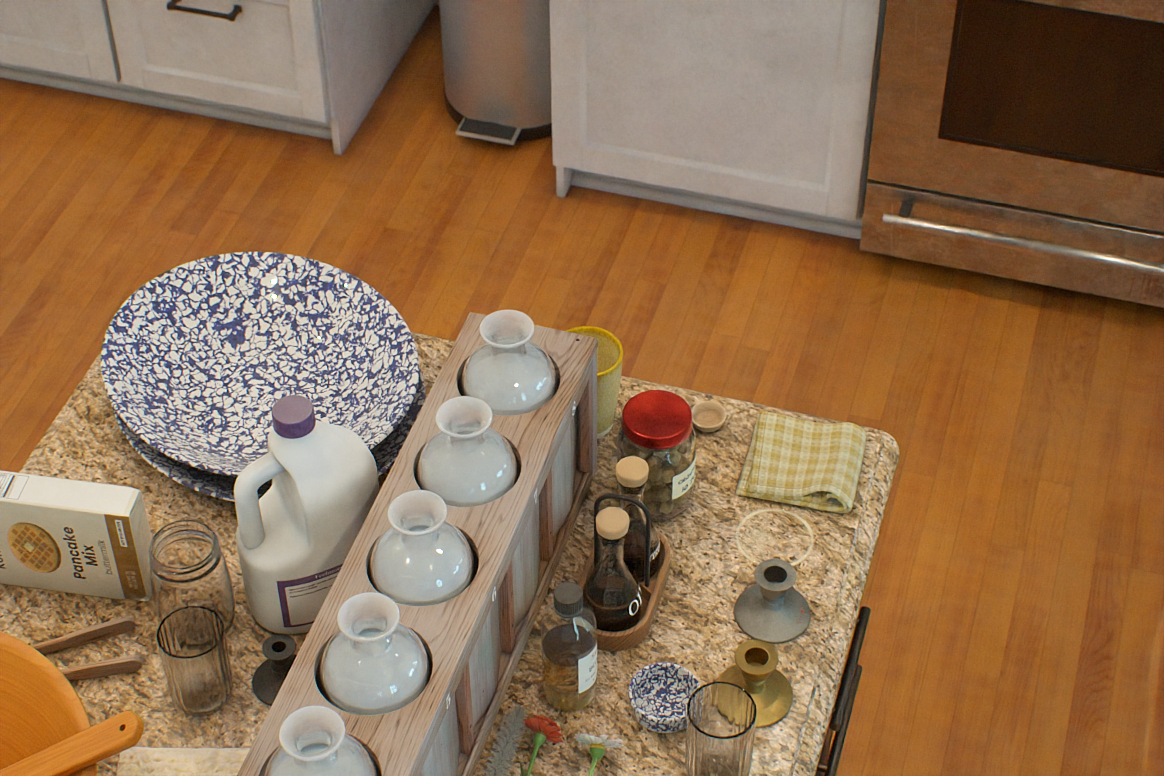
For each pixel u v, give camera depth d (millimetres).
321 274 2429
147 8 4042
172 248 3991
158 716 2064
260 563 2064
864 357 3754
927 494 3512
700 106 3797
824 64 3653
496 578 1941
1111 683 3224
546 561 2189
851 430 2315
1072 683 3224
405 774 1776
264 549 2069
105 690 2088
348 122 4195
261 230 4027
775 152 3816
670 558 2206
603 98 3852
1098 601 3341
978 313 3836
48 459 2320
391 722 1815
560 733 2008
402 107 4306
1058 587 3363
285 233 4020
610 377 2263
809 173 3824
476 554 2014
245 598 2172
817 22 3598
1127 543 3429
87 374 2429
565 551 2215
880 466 2308
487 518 1985
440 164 4169
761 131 3793
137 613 2159
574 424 2220
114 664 2091
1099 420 3634
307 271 2435
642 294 3882
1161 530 3449
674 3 3662
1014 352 3760
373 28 4228
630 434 2170
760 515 2249
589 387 2179
